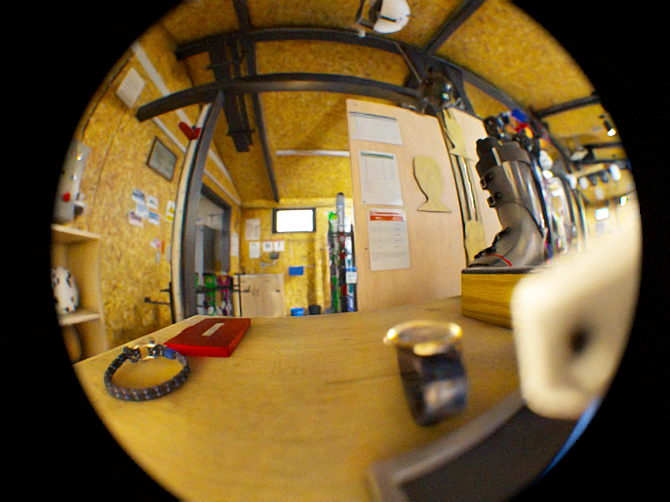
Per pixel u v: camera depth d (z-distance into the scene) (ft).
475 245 3.089
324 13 2.655
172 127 3.650
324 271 12.061
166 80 2.541
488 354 0.374
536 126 5.240
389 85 3.268
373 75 5.076
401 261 2.769
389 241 2.766
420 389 0.265
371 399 0.300
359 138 2.842
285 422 0.232
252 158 8.254
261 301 9.651
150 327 3.121
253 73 4.122
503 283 0.531
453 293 2.938
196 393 0.253
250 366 0.419
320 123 7.055
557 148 6.332
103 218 1.807
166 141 3.565
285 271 11.583
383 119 2.996
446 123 3.303
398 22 1.352
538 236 0.955
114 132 1.581
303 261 11.862
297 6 2.286
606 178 3.463
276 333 0.707
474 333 0.531
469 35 2.622
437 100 2.786
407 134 3.069
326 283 12.015
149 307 3.236
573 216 5.319
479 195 3.300
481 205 3.282
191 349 0.408
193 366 0.355
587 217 7.791
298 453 0.167
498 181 1.077
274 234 11.647
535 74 2.785
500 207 1.150
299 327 0.797
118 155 1.918
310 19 2.843
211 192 7.108
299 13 2.557
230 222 9.546
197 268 9.071
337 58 4.382
